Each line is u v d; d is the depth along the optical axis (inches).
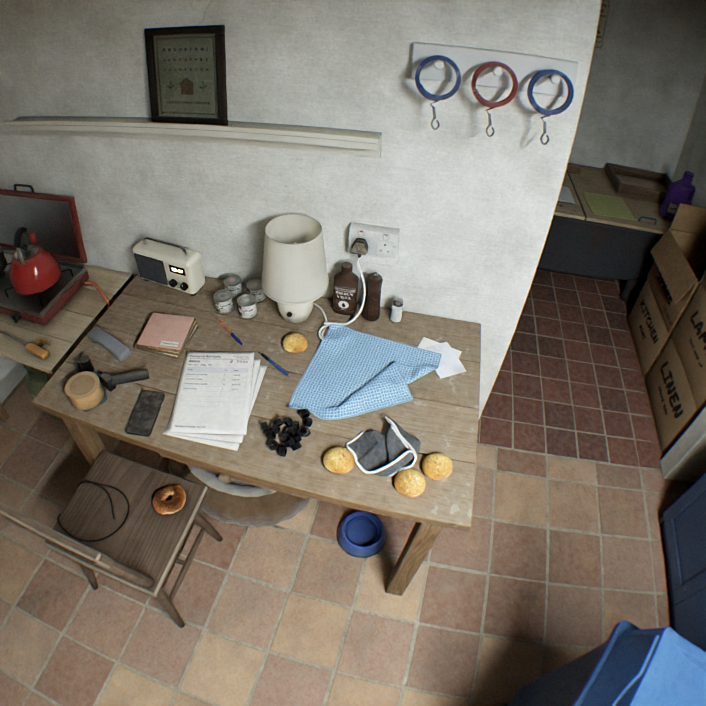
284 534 66.96
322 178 55.13
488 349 61.46
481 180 48.53
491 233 51.68
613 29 87.31
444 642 51.61
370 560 62.52
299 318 60.19
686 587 44.94
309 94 49.58
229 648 53.61
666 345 75.11
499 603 54.60
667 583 50.66
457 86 40.94
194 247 68.43
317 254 54.08
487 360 62.63
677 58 84.32
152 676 50.46
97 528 51.71
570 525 61.90
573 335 93.88
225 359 56.83
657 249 81.79
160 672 50.94
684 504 52.44
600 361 87.23
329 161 53.54
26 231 66.87
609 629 47.98
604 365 86.33
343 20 43.70
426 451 45.16
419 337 57.82
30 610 57.06
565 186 99.29
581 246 94.57
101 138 62.29
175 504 53.17
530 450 73.81
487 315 58.34
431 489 41.78
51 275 67.50
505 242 51.67
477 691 45.57
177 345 57.43
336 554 63.77
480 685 46.13
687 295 69.80
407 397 50.63
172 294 67.48
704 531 46.03
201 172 60.30
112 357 58.27
